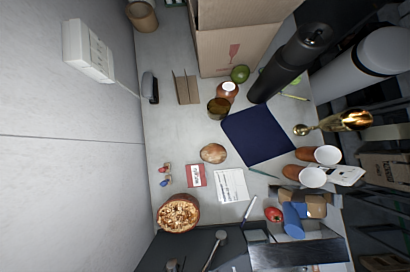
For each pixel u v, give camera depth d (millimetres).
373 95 1007
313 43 192
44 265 144
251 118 404
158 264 263
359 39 628
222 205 381
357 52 570
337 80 686
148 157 395
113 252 236
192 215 308
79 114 211
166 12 442
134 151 351
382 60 532
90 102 236
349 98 1082
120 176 284
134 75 416
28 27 162
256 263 303
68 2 222
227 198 376
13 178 131
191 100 409
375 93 993
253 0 180
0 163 125
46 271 145
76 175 192
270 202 381
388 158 861
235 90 326
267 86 295
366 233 1038
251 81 417
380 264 1015
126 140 324
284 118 404
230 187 379
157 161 394
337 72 665
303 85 414
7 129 132
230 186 379
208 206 380
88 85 237
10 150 132
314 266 362
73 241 176
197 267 249
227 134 400
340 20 1312
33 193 144
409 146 1187
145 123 405
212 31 252
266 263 302
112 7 351
